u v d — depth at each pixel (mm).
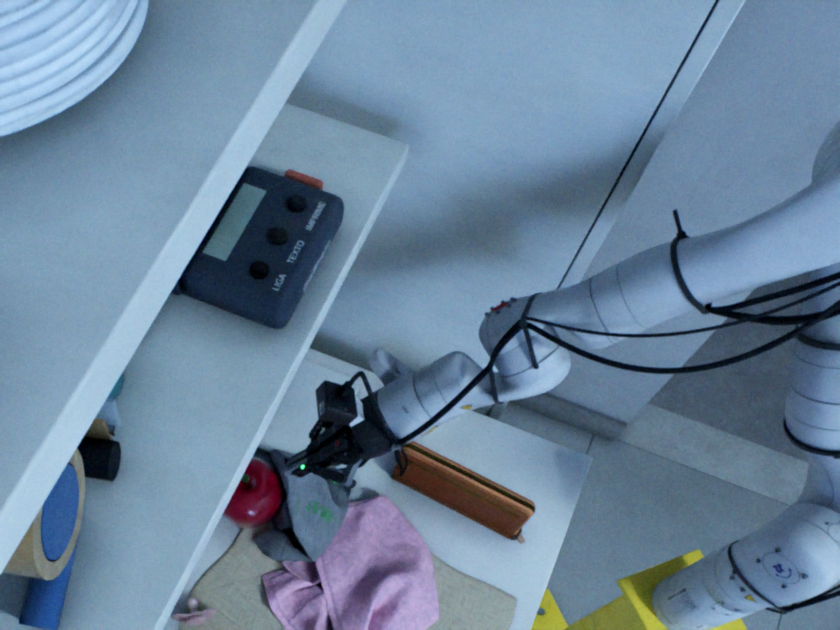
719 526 2077
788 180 1306
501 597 1096
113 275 300
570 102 718
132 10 313
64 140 323
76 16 287
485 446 1175
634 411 2024
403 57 750
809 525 829
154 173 317
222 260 705
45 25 281
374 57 764
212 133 323
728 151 1306
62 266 302
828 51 1114
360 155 797
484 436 1180
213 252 707
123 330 298
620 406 2030
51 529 548
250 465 1049
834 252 603
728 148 1302
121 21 309
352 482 948
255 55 338
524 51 694
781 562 847
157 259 303
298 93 842
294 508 1047
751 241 624
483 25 689
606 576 2035
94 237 306
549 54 687
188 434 693
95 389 296
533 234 876
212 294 707
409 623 1056
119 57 319
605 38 655
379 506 1124
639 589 1141
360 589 1079
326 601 1075
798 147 1251
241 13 346
